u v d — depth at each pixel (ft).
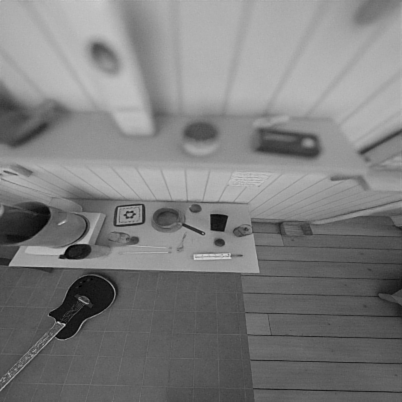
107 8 0.435
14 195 2.850
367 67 0.771
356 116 1.043
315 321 3.230
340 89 0.876
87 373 2.762
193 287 3.517
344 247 4.085
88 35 0.487
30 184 2.329
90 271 3.650
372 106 0.970
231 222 2.721
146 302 3.346
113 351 2.922
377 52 0.713
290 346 3.012
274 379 2.770
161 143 0.890
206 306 3.330
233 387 2.708
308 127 1.007
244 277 3.649
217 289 3.505
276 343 3.031
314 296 3.471
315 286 3.579
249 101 0.961
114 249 2.429
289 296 3.461
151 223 2.646
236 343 3.019
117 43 0.508
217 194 2.517
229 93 0.916
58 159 0.804
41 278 3.550
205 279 3.609
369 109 0.990
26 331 3.050
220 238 2.561
